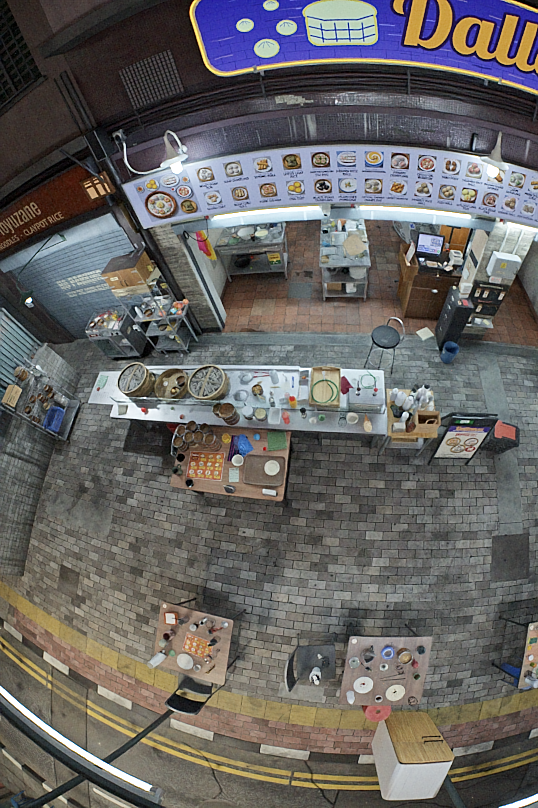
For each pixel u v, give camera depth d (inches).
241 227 196.45
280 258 200.83
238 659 110.15
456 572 110.95
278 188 100.29
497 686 77.23
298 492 143.43
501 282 121.09
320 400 122.77
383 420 117.33
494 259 107.29
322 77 60.76
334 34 41.93
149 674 109.29
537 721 56.79
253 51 49.71
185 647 92.19
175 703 80.75
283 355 181.24
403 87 57.28
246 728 91.29
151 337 210.31
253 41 46.47
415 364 163.03
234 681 104.73
